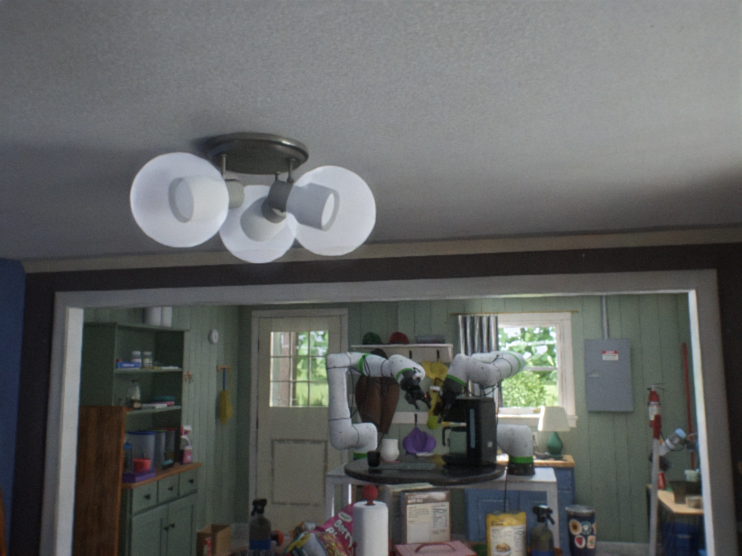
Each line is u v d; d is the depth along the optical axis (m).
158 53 1.226
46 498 3.480
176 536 4.413
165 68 1.288
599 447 5.576
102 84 1.360
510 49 1.220
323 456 6.106
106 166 1.923
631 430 5.536
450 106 1.490
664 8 1.081
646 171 2.011
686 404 5.467
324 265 3.314
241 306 6.478
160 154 1.817
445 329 5.997
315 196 1.666
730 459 2.780
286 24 1.124
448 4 1.065
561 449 5.429
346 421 3.616
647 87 1.393
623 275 2.971
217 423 5.939
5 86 1.367
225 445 6.080
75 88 1.379
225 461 6.068
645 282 2.950
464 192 2.246
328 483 3.575
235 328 6.386
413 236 3.024
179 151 1.792
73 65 1.273
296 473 6.141
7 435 3.533
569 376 5.689
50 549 3.444
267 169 1.846
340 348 6.197
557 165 1.943
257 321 6.409
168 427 4.833
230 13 1.088
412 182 2.116
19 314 3.650
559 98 1.448
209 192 1.544
